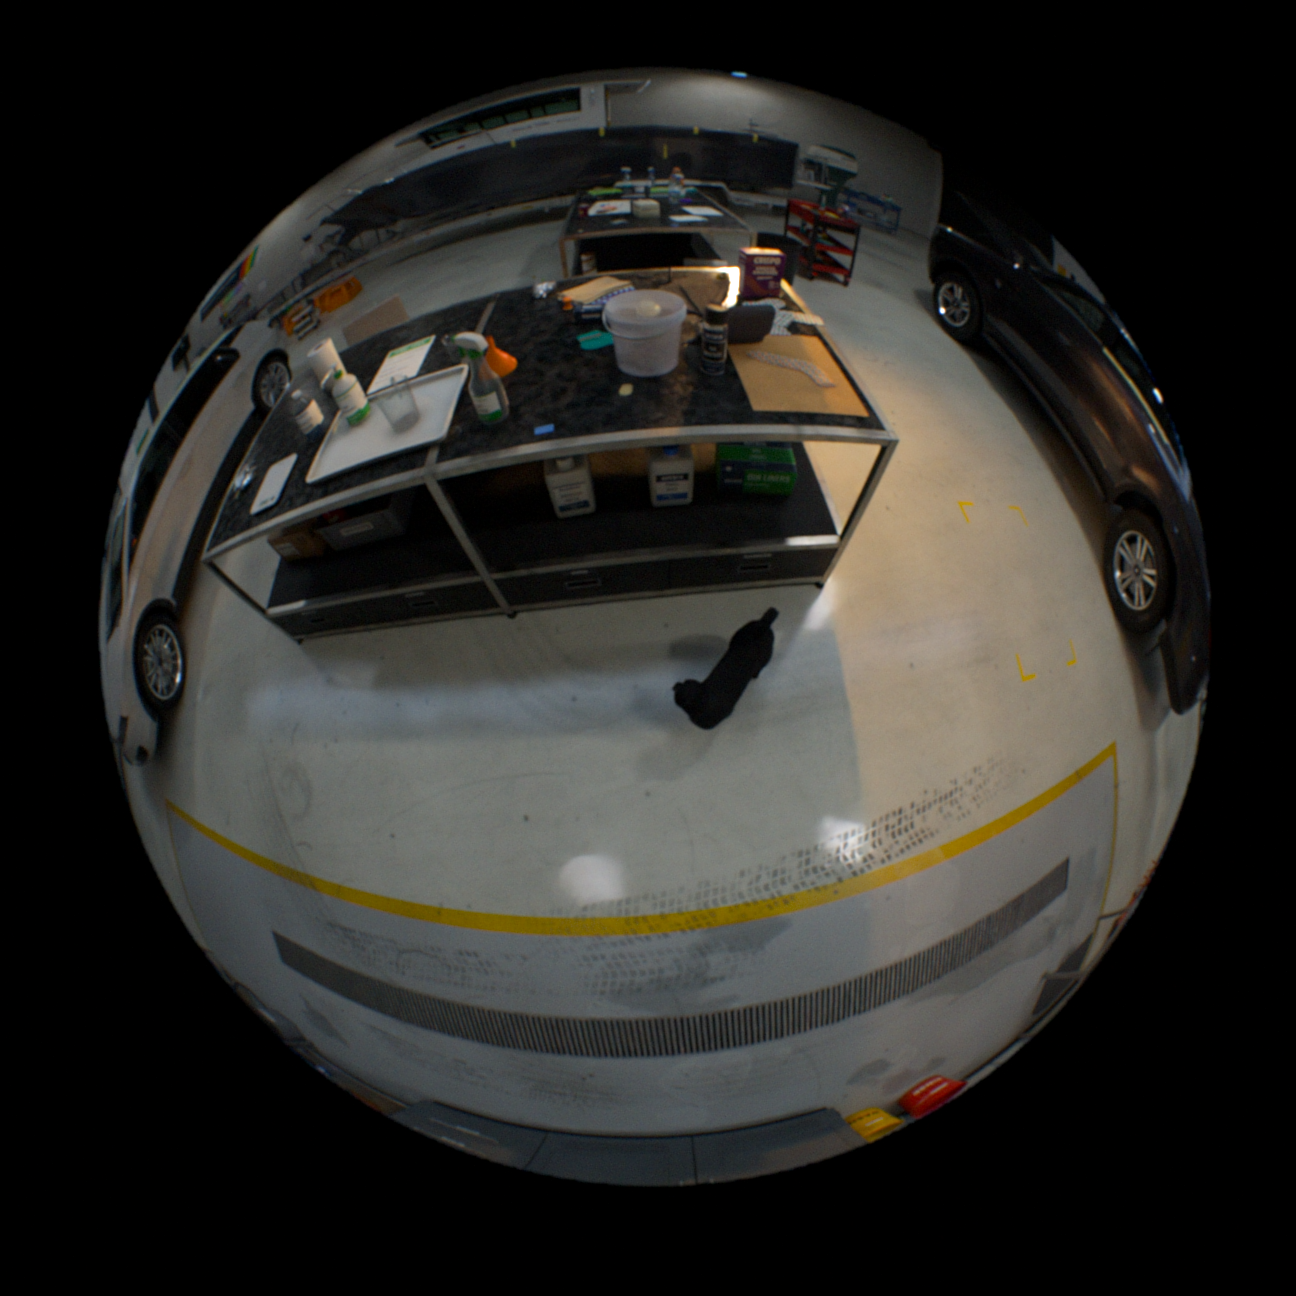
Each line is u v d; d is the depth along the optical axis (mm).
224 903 1038
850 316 2780
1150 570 1203
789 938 1238
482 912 1287
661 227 1827
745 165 3084
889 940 1186
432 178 2512
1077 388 1477
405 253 4784
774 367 1124
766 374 1107
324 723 1560
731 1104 873
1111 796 1224
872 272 3445
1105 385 1124
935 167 2935
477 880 1338
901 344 2643
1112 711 1432
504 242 3961
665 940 1258
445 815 1433
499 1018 1087
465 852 1380
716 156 2954
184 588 1680
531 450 1000
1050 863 1177
